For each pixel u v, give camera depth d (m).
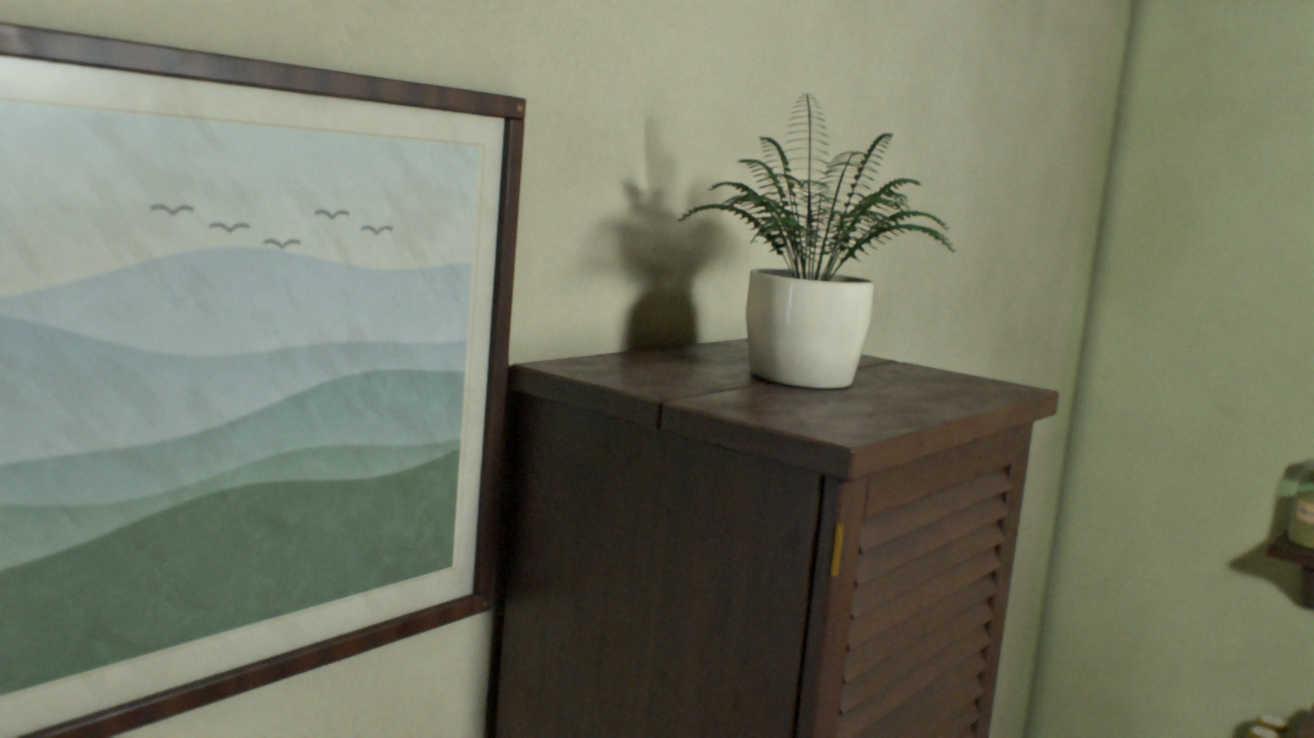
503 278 1.283
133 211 0.951
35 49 0.861
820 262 1.333
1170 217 2.842
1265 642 2.767
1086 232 2.872
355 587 1.202
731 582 1.156
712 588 1.172
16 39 0.850
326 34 1.078
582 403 1.244
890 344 2.115
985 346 2.476
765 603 1.131
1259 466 2.750
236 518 1.076
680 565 1.196
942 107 2.122
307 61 1.067
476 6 1.214
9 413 0.900
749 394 1.252
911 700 1.310
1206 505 2.831
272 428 1.091
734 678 1.161
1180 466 2.864
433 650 1.322
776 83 1.681
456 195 1.222
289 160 1.057
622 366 1.357
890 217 1.338
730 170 1.626
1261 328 2.729
